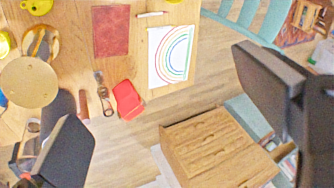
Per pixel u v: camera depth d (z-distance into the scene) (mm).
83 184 66
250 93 67
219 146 1794
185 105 2043
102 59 474
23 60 223
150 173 2808
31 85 253
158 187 3018
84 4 363
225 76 2042
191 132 1947
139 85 589
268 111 53
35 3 269
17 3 283
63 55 413
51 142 61
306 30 1829
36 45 285
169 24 497
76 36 401
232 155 1707
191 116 2239
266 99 51
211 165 1638
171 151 1771
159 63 568
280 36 2060
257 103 62
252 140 1828
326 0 1593
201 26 1465
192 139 1871
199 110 2235
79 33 400
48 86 270
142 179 2842
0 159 1314
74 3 350
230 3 675
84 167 71
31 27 327
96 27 406
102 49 449
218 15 741
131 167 2421
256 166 1573
